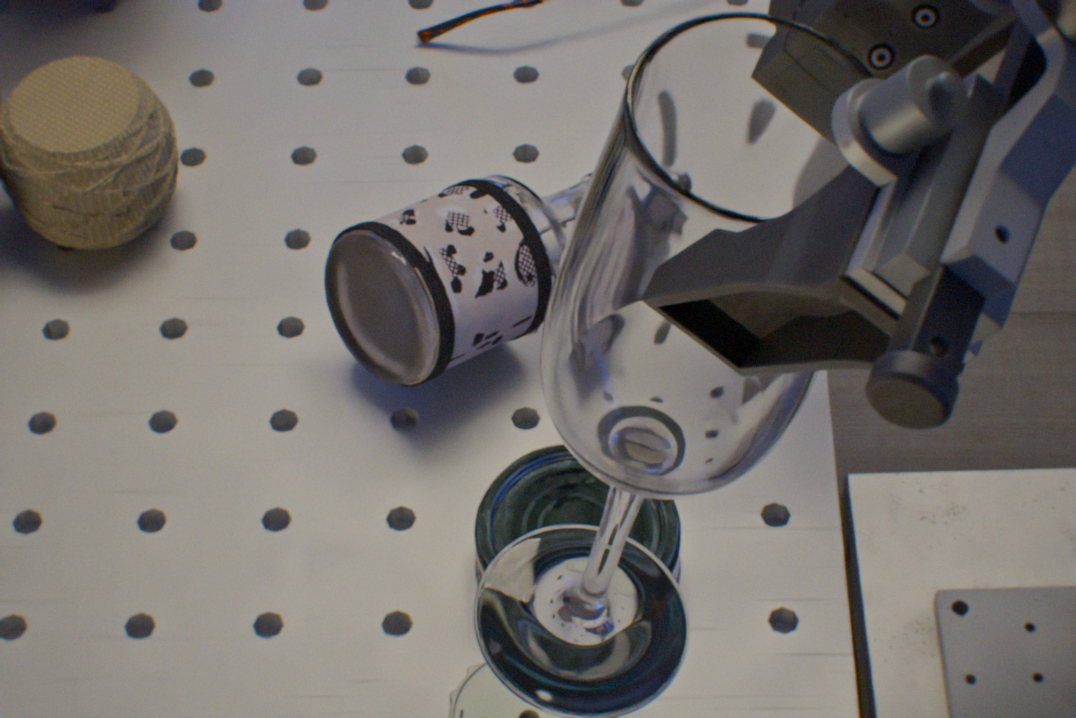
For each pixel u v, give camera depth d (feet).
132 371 3.320
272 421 3.281
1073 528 4.111
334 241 3.188
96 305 3.391
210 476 3.212
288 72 3.661
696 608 3.078
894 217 1.157
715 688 3.008
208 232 3.470
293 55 3.682
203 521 3.169
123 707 3.003
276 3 3.751
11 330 3.366
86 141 3.278
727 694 3.002
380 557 3.131
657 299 1.384
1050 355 6.236
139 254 3.447
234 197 3.510
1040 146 1.134
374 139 3.575
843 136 1.169
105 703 3.007
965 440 6.077
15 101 3.325
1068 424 6.103
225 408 3.280
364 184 3.522
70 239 3.381
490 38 3.699
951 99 1.149
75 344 3.350
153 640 3.061
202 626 3.072
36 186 3.303
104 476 3.215
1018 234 1.123
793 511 3.166
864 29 1.466
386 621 3.093
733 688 3.007
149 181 3.344
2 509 3.185
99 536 3.157
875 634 3.990
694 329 1.408
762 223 1.299
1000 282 1.112
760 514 3.164
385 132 3.583
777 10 2.914
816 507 3.169
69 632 3.069
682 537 3.144
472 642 3.053
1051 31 1.151
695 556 3.126
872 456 6.052
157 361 3.330
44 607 3.092
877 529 4.115
